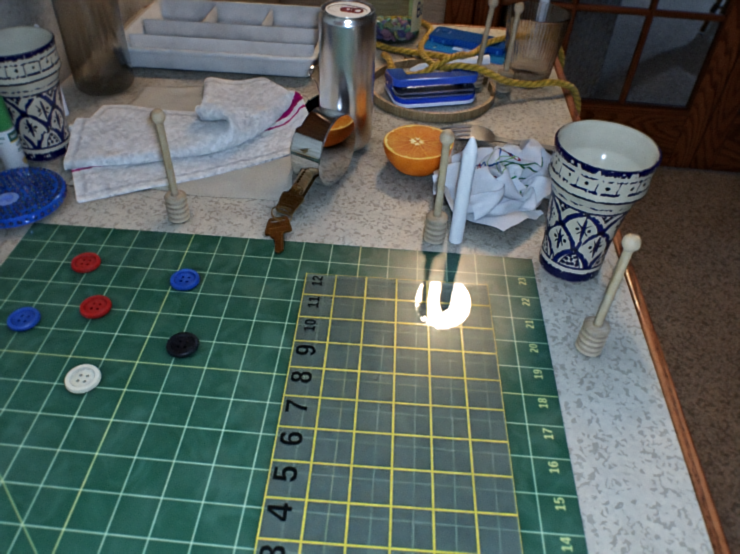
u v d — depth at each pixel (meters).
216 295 0.500
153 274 0.517
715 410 1.536
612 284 0.425
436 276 0.525
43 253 0.533
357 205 0.603
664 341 1.707
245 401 0.424
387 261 0.537
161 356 0.451
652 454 0.404
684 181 2.320
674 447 0.409
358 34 0.582
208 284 0.510
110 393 0.426
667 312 1.793
